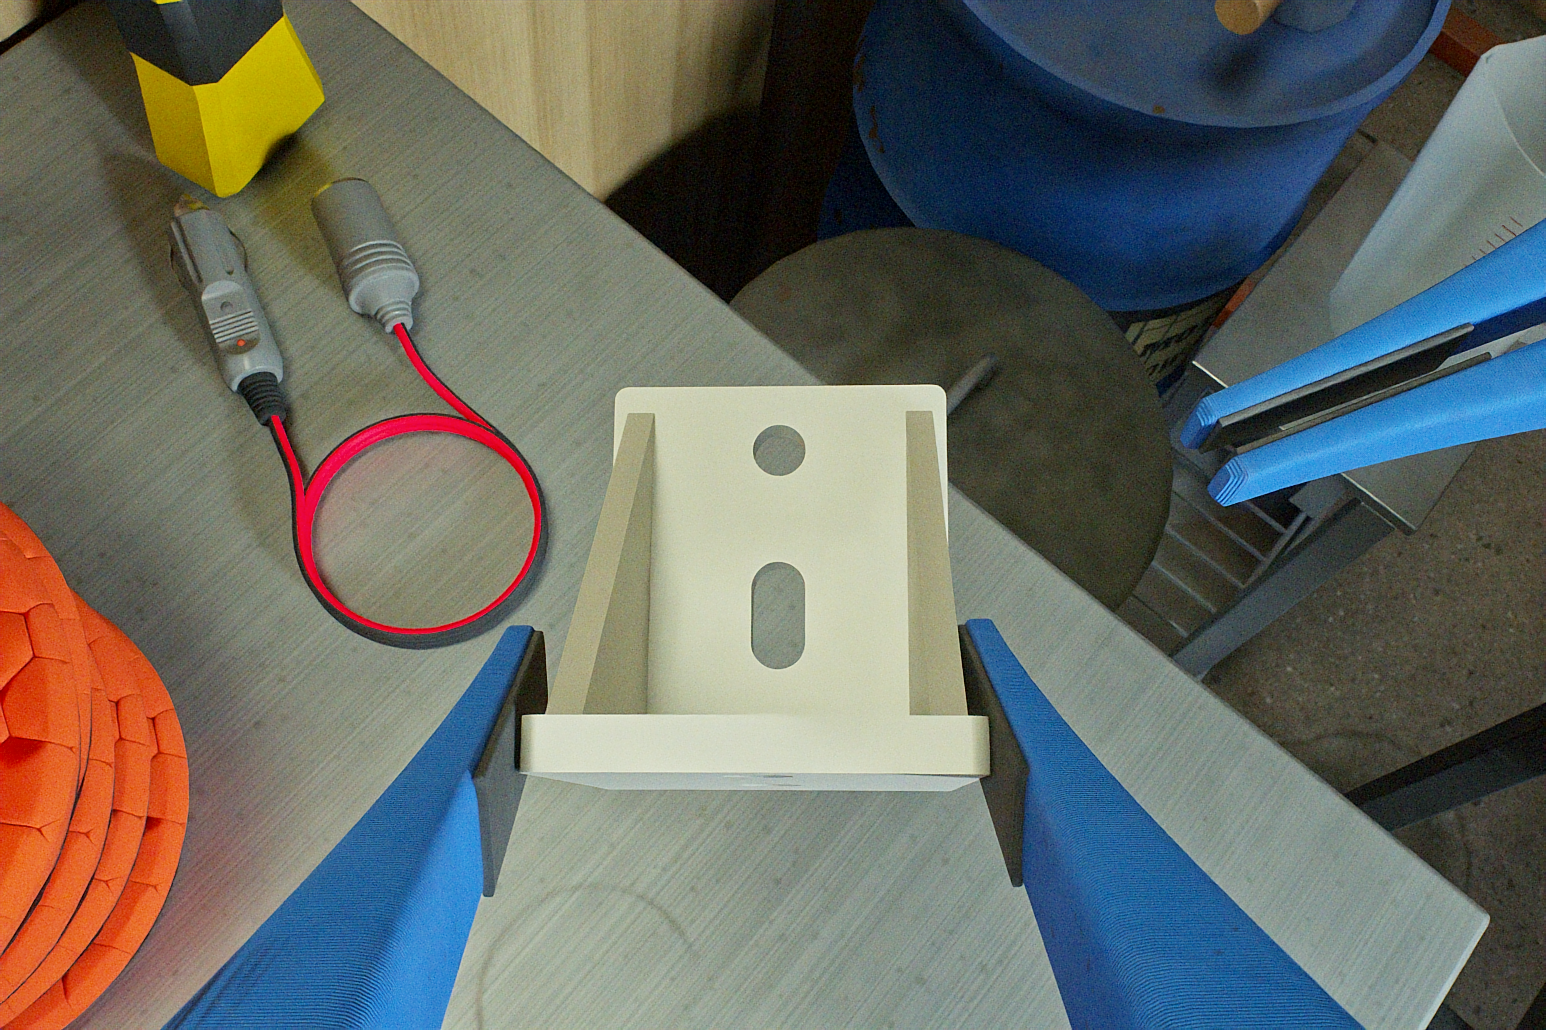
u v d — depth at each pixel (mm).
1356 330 197
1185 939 104
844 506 207
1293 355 993
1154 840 118
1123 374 900
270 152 503
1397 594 1508
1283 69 852
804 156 1301
